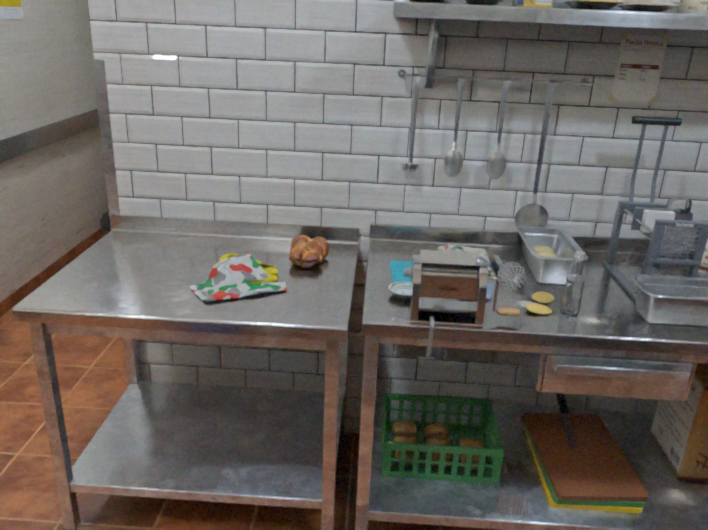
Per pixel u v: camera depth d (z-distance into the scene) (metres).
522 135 2.202
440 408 2.532
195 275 2.023
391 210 2.329
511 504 2.046
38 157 3.888
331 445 1.911
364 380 1.810
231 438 2.278
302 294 1.920
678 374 1.733
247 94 2.195
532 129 2.190
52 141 3.981
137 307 1.793
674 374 1.734
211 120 2.237
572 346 1.713
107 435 2.266
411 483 2.119
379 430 2.382
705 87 2.110
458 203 2.306
